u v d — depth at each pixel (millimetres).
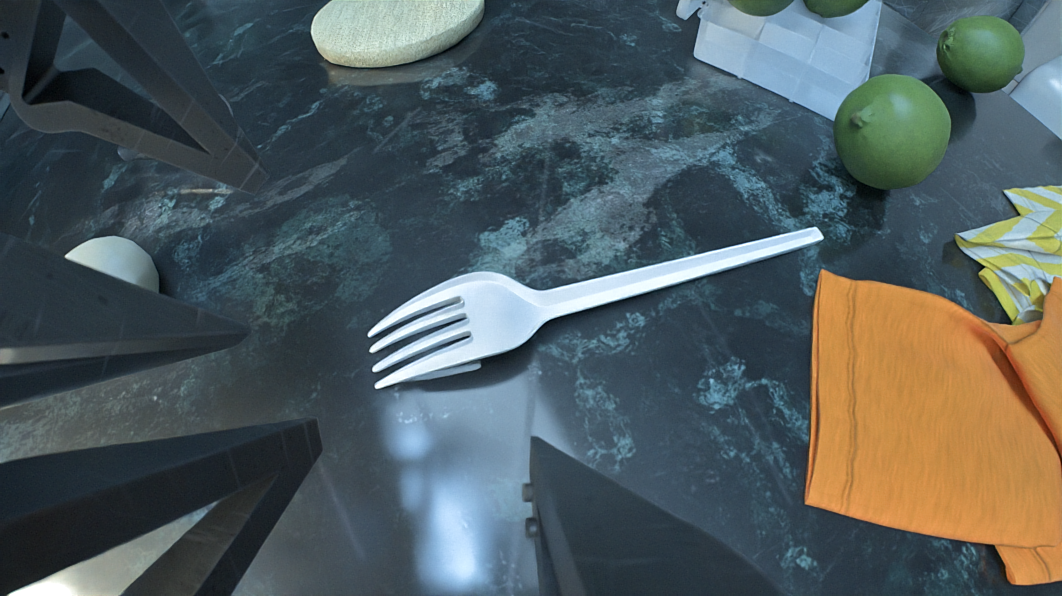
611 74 272
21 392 62
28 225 247
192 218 232
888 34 310
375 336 190
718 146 236
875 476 142
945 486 132
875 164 188
